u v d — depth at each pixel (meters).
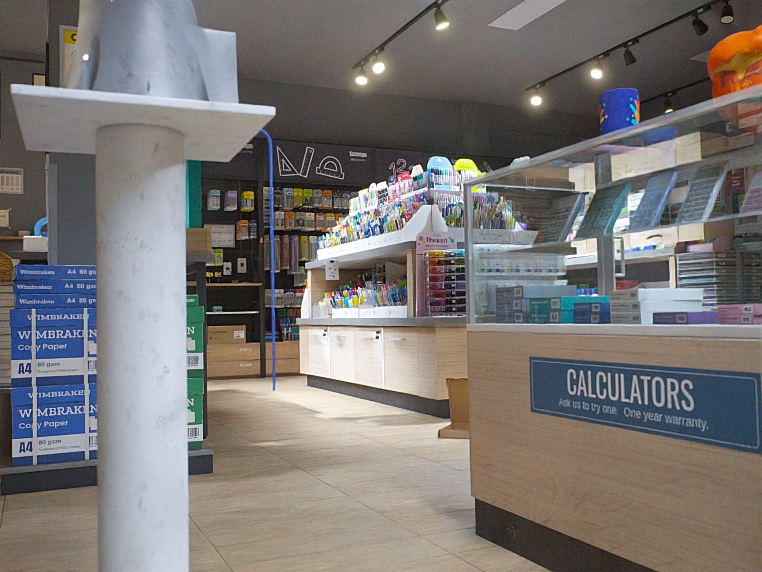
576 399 1.609
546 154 9.074
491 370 1.909
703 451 1.304
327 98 7.942
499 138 8.799
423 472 2.779
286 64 7.188
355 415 4.376
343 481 2.657
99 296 1.078
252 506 2.333
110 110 0.996
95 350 2.706
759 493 1.203
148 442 1.053
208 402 5.194
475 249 4.412
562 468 1.653
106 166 1.072
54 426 2.641
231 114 1.028
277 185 7.554
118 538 1.044
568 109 9.012
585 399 1.582
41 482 2.596
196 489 2.580
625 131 1.551
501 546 1.880
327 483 2.631
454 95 8.332
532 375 1.751
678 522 1.355
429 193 4.683
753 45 1.428
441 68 7.400
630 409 1.463
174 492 1.075
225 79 1.129
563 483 1.650
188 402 2.837
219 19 6.067
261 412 4.599
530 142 8.983
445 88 8.064
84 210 2.950
